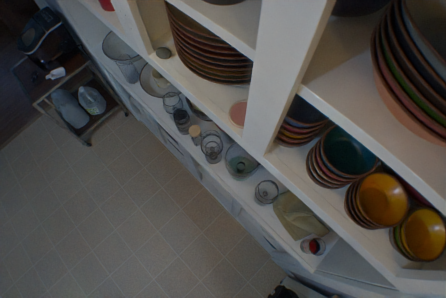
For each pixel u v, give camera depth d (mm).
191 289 1553
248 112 366
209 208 1764
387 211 354
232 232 1693
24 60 1510
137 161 1928
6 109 2191
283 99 275
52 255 1650
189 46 428
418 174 220
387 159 239
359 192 342
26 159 1967
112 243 1683
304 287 1133
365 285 498
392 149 232
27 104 2201
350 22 305
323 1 156
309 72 272
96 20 1184
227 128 490
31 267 1613
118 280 1582
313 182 429
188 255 1641
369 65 275
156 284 1570
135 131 2037
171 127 1065
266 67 258
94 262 1631
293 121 337
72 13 1066
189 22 408
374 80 240
